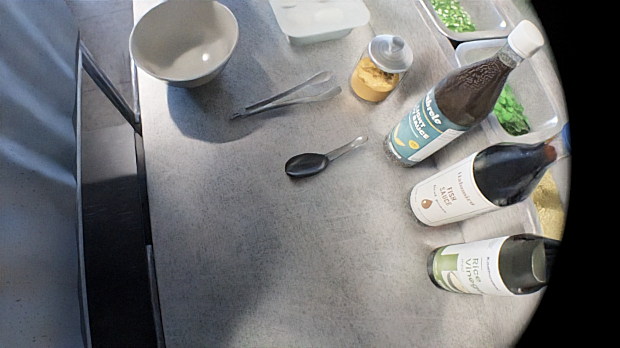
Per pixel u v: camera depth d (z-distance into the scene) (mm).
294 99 491
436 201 358
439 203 353
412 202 415
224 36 513
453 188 322
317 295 406
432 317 387
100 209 1144
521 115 411
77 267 533
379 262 417
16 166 417
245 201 456
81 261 589
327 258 423
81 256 593
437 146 371
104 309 1015
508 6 411
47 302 427
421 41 433
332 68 535
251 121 504
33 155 475
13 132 438
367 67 475
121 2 1848
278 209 450
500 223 344
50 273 450
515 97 422
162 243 439
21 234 403
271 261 424
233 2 601
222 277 419
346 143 483
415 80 471
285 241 433
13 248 378
